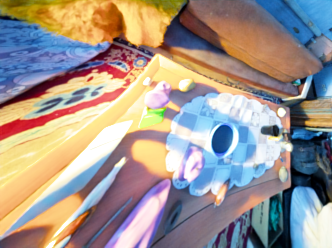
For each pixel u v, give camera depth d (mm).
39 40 553
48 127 502
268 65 1109
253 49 930
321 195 945
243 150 609
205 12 724
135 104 399
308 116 1272
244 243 737
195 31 847
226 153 531
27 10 385
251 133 709
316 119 1287
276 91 1376
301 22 1370
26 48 516
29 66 521
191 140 471
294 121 1361
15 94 486
